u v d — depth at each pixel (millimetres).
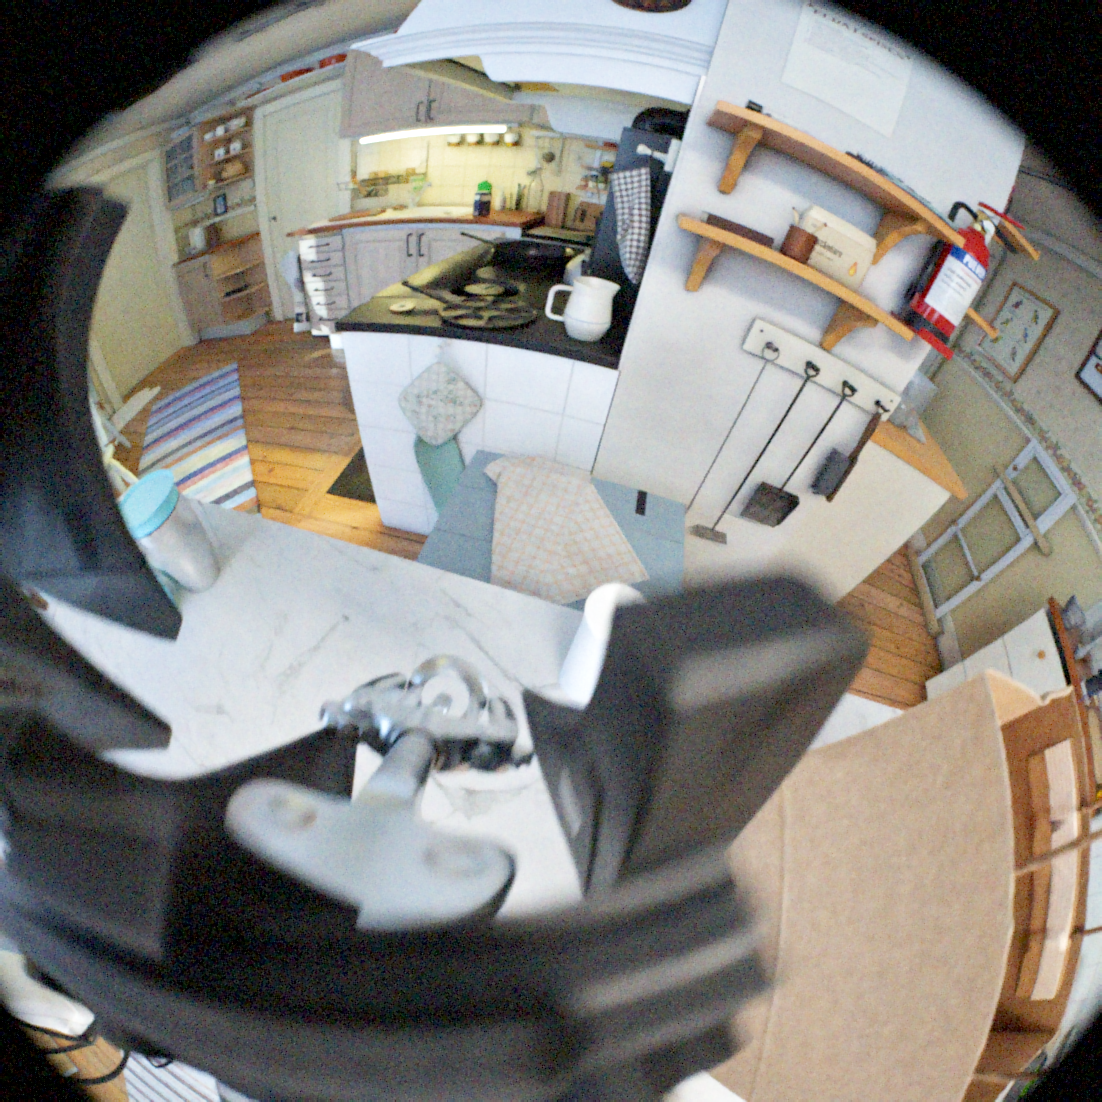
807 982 144
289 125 866
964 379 1404
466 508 874
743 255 505
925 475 778
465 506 876
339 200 1529
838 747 196
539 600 450
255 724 334
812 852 189
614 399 861
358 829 53
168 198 882
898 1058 57
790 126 200
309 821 50
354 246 1473
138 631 79
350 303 1818
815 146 207
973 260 232
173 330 1979
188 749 303
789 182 344
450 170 1415
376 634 402
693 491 1036
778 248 468
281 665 368
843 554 1119
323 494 1498
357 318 769
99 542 57
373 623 408
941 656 1578
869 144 196
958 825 101
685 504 1082
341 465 1590
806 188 341
